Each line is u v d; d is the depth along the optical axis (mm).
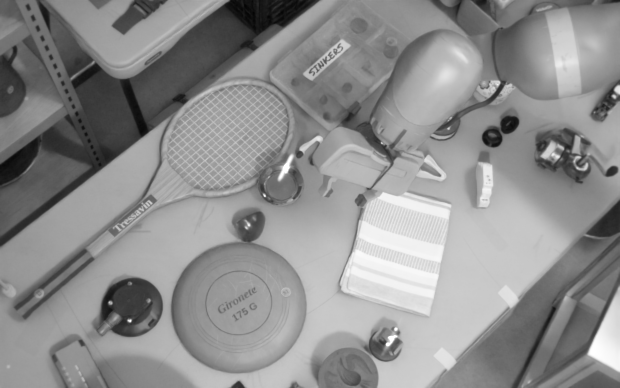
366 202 1498
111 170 1733
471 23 1836
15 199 2396
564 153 1705
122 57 1838
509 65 1335
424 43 1312
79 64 2687
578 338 2365
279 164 1666
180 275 1648
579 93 1305
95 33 1861
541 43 1267
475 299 1638
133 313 1566
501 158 1756
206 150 1754
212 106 1794
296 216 1700
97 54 1849
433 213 1684
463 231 1692
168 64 2692
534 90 1307
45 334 1599
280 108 1795
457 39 1300
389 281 1638
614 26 1267
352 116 1769
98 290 1634
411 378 1577
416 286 1636
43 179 2422
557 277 2433
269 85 1800
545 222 1702
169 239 1677
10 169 2310
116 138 2587
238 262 1632
